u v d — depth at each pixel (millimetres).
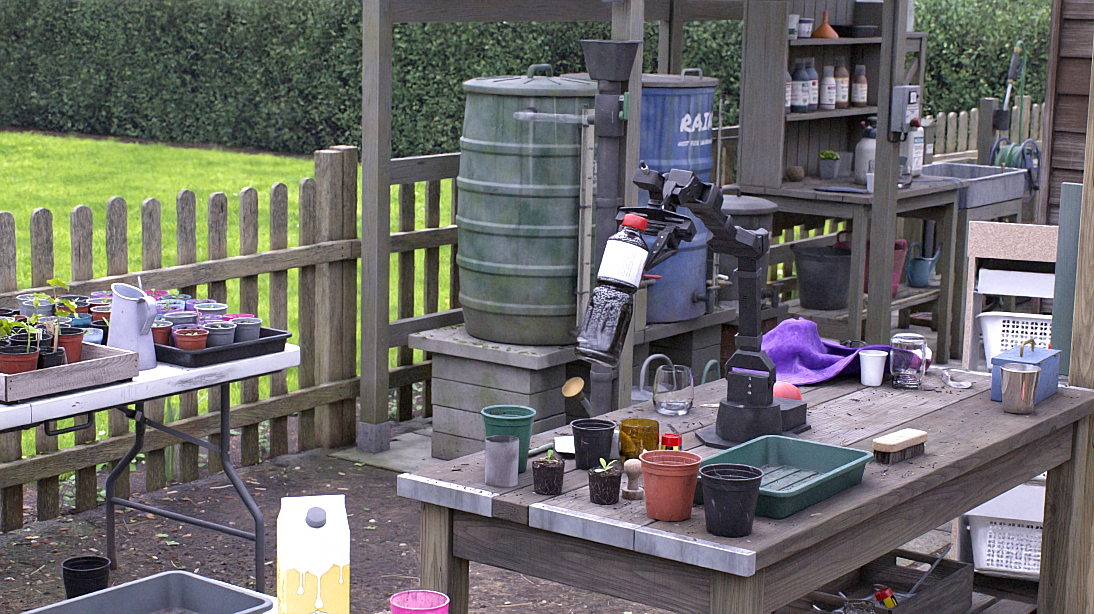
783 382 4115
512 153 6504
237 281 10416
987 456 3901
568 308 6615
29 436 6950
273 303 6628
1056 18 5842
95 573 5052
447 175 7072
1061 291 4602
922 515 3761
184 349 4741
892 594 4393
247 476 6540
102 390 4493
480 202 6596
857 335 7990
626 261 3322
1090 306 4470
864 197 7852
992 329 5234
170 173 15619
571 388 6431
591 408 6191
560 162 6510
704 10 8396
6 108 20459
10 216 5621
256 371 4907
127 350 4596
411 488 3537
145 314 4711
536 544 3441
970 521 5401
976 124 11357
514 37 16422
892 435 3780
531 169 6503
